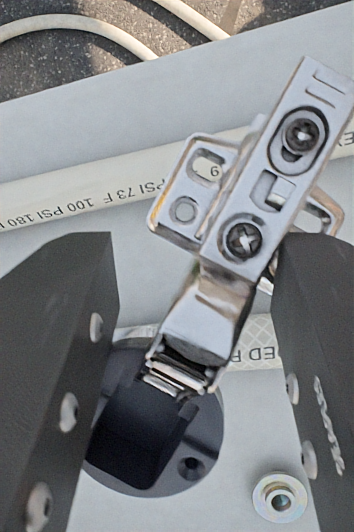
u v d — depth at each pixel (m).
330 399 0.061
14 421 0.056
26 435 0.054
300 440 0.078
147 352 0.085
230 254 0.095
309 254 0.089
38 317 0.074
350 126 0.166
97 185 0.178
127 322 0.209
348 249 0.090
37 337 0.070
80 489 0.224
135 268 0.204
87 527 0.227
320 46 0.183
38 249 0.094
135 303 0.207
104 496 0.224
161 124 0.194
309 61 0.089
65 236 0.099
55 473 0.061
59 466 0.063
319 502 0.066
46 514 0.053
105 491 0.223
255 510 0.217
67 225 0.204
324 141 0.091
